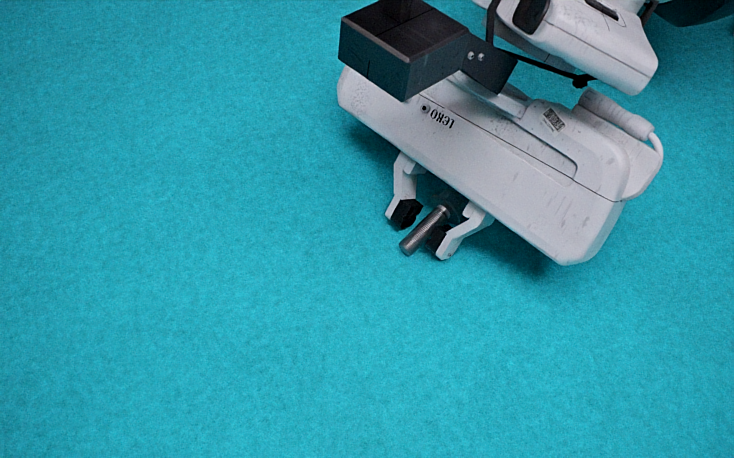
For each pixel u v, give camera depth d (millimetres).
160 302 448
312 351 434
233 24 587
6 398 411
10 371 420
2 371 420
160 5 596
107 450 398
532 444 409
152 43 572
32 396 413
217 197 493
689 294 466
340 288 459
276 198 495
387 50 297
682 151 532
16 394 413
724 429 418
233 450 400
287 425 409
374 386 424
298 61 567
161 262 464
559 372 433
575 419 418
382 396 421
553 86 564
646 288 468
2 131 517
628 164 387
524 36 350
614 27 345
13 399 411
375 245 477
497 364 435
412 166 458
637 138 389
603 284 468
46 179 496
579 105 403
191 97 542
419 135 445
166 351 431
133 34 577
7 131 517
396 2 304
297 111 539
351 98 469
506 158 415
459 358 436
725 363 441
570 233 398
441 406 419
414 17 313
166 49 569
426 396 422
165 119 529
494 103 404
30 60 557
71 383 418
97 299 448
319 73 561
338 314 449
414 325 447
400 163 463
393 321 447
